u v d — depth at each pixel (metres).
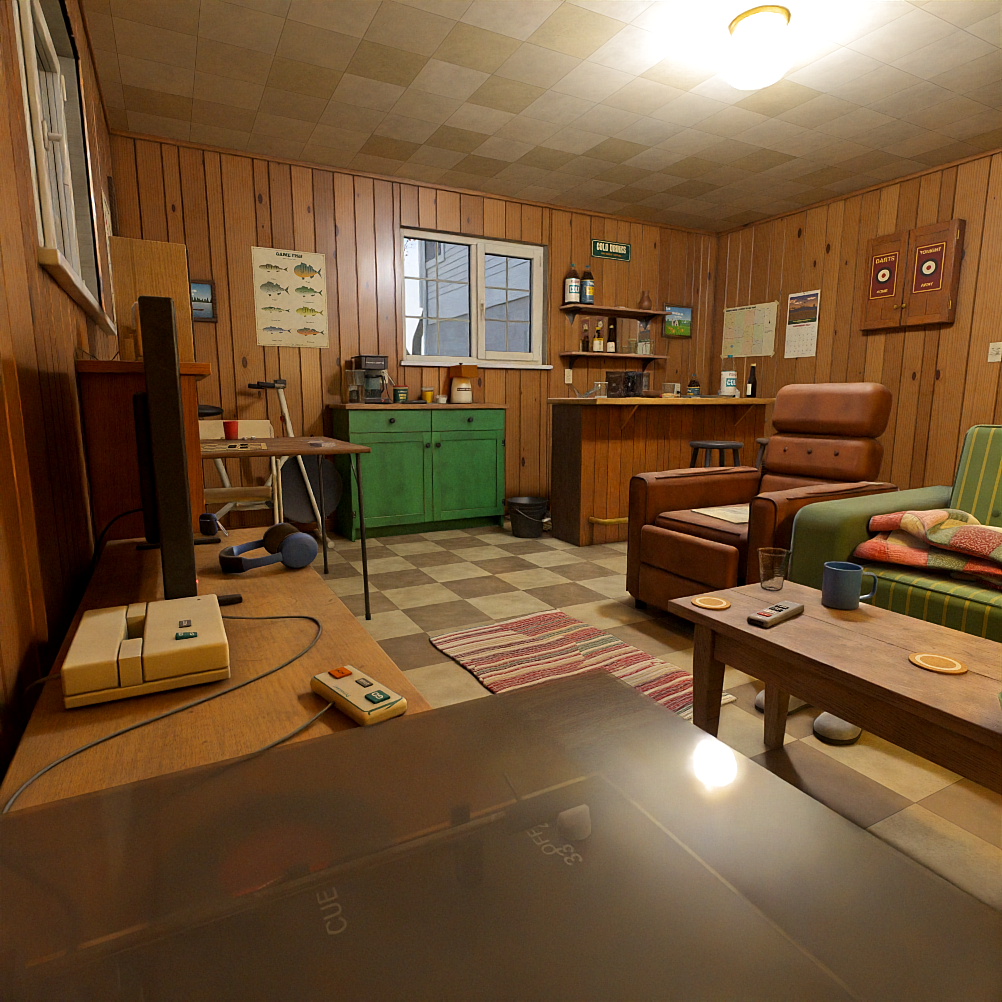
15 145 1.020
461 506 4.353
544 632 2.457
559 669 2.120
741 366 5.525
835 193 4.566
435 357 4.650
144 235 3.632
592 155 3.863
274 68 2.854
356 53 2.729
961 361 3.994
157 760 0.608
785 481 2.752
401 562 3.535
